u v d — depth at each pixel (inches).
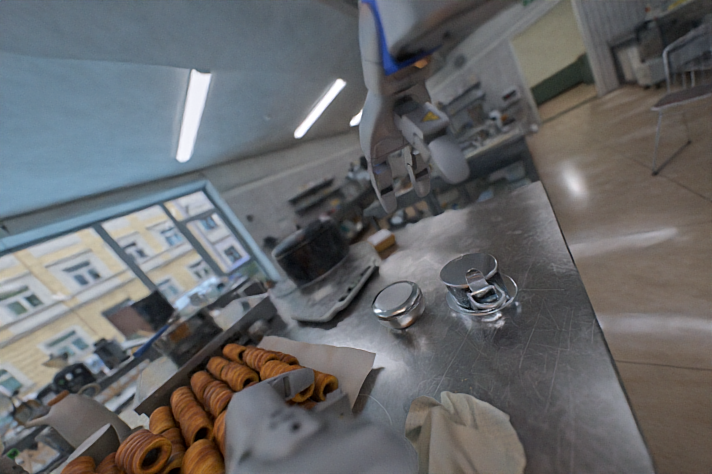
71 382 77.08
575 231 60.09
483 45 192.01
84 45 45.36
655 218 49.95
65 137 68.74
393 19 4.74
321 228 36.65
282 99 119.43
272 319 33.17
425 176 12.03
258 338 28.02
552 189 86.91
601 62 164.67
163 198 130.28
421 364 12.26
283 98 119.10
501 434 7.78
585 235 56.89
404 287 16.60
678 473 22.45
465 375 10.43
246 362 18.64
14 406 67.66
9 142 60.81
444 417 8.24
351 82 148.81
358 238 203.62
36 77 51.33
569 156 105.59
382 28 5.69
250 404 6.00
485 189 106.97
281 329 27.81
